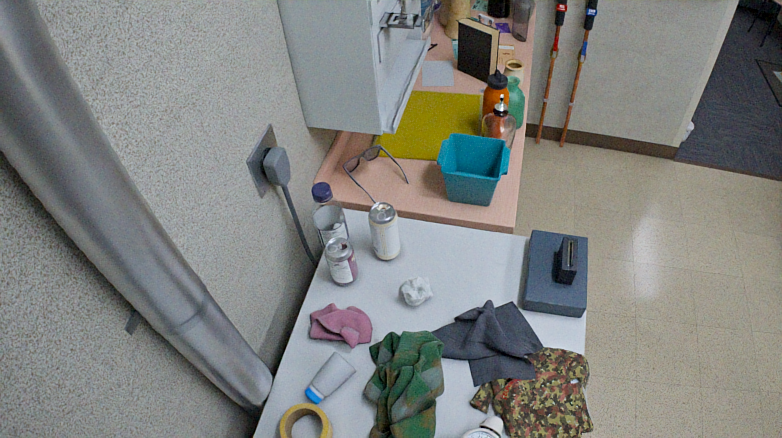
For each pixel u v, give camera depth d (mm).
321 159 1336
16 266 427
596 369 1893
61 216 428
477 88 1641
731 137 2801
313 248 1378
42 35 331
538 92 2551
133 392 650
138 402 662
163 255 557
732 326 1973
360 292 1119
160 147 665
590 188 2535
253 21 858
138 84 593
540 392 922
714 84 3174
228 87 822
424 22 971
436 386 912
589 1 2029
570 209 2445
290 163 1140
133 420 649
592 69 2361
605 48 2250
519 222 2399
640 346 1947
